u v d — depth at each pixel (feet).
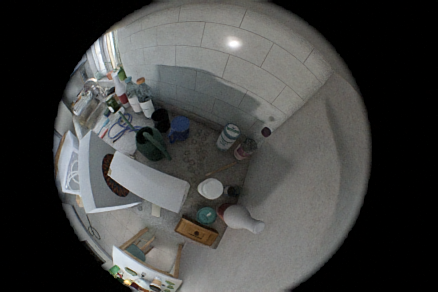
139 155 1.392
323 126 0.433
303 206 0.415
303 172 0.561
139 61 0.850
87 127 1.237
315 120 0.536
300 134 0.728
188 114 1.710
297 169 0.643
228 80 0.948
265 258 0.372
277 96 0.846
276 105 0.949
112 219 2.389
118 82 1.018
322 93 0.413
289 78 0.594
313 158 0.497
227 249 0.865
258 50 0.509
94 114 1.424
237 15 0.222
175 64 0.904
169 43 0.611
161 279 0.638
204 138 1.736
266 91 0.867
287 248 0.296
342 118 0.218
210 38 0.531
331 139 0.338
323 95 0.404
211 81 1.035
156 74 1.096
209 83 1.070
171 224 1.126
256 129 1.451
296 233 0.328
